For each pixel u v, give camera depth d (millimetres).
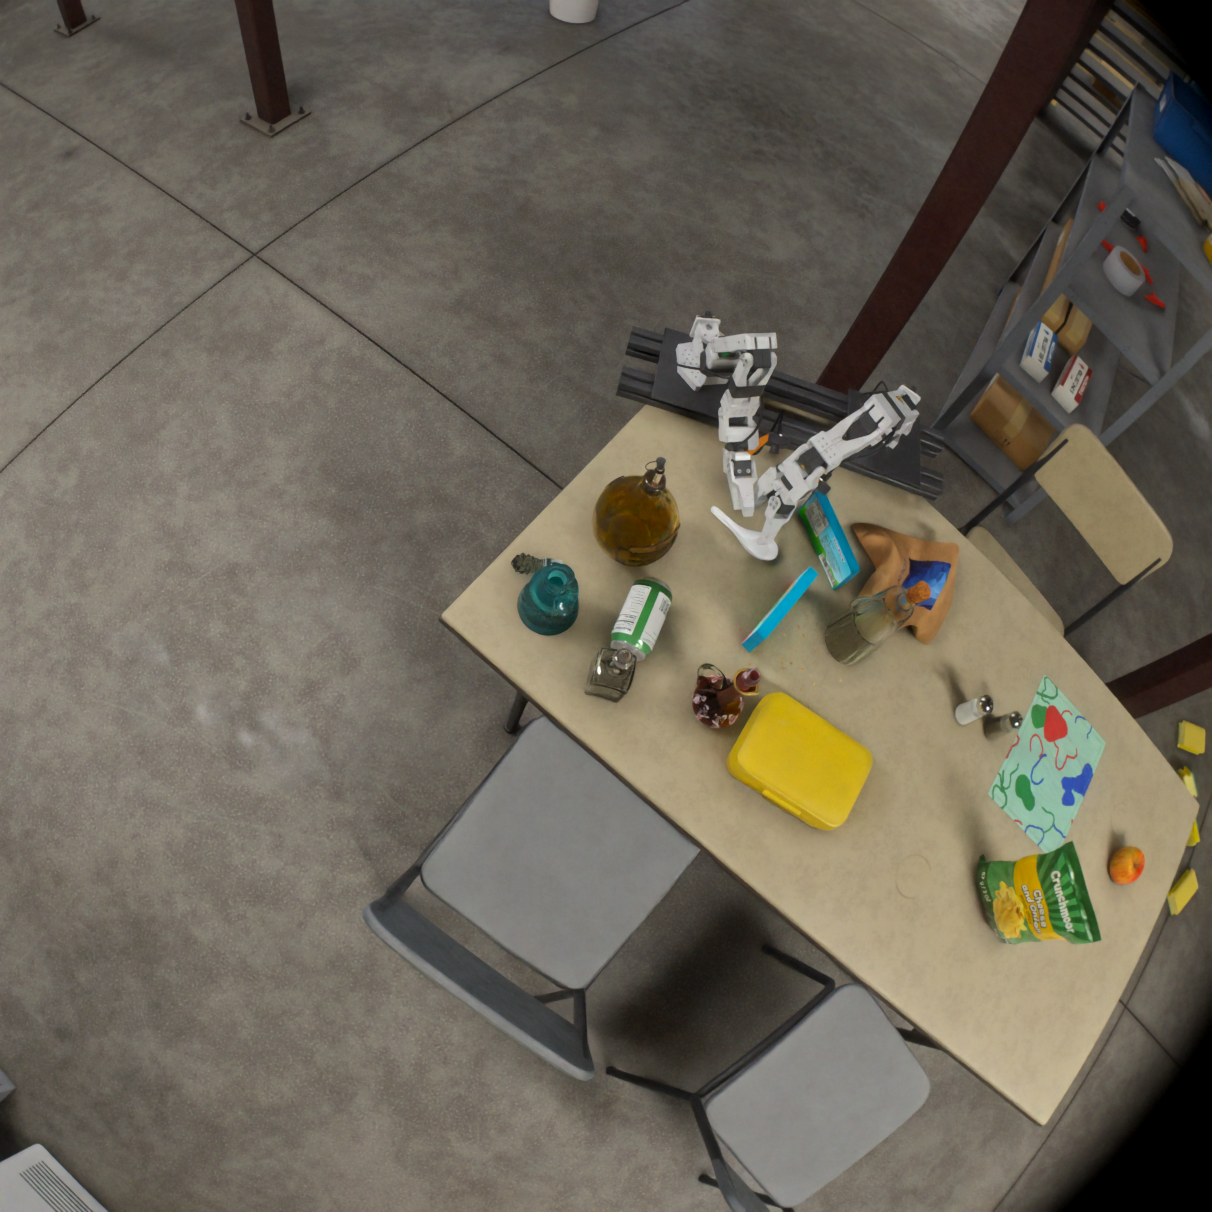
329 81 2833
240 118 2750
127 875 1754
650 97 2805
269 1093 1559
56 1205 1240
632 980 1670
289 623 1998
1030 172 2833
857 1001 1210
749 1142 1131
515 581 1246
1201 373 2420
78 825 1796
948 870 1056
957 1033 946
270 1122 1529
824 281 2440
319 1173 1478
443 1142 1518
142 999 1637
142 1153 1471
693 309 2371
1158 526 1175
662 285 2406
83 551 2070
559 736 1420
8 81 3016
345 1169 1484
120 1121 1503
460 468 2156
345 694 1932
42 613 2002
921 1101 1110
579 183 2582
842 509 1294
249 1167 1476
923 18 3397
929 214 1224
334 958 1695
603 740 1154
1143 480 2183
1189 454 2240
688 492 1303
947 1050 942
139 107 2821
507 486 2137
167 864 1769
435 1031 1630
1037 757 1117
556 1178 1474
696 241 2486
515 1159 1498
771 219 2545
